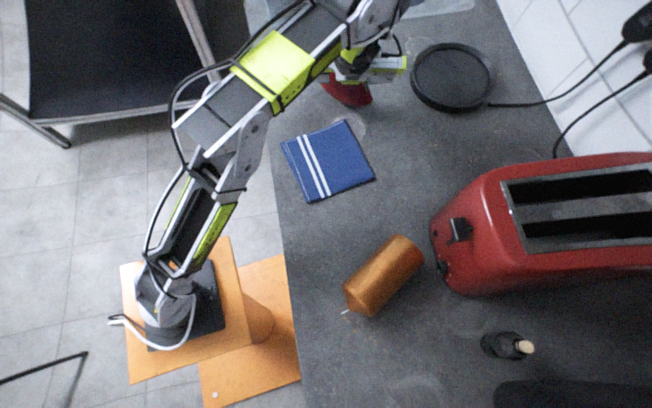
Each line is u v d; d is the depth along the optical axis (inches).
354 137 27.85
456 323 22.81
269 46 15.95
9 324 57.48
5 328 57.30
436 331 22.63
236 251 61.42
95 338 56.29
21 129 70.80
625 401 16.89
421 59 30.31
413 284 23.75
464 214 19.40
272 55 15.79
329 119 28.83
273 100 15.09
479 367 21.85
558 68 27.98
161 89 63.24
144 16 69.77
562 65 27.63
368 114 28.99
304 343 22.39
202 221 20.41
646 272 17.66
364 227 25.29
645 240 17.10
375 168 27.10
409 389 21.40
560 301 23.33
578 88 26.59
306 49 15.94
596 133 25.74
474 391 21.37
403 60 23.13
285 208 25.88
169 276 19.54
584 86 26.17
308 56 15.64
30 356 55.71
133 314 26.16
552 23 28.22
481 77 29.46
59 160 68.35
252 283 58.77
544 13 28.86
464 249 19.78
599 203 17.79
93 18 69.22
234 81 15.65
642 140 23.39
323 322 22.85
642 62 21.85
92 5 70.35
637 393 18.87
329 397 21.26
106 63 65.39
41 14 68.87
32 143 69.69
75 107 61.72
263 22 32.88
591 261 16.75
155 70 64.86
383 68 23.33
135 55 66.16
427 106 29.24
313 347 22.30
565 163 18.69
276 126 28.60
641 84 23.23
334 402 21.16
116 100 62.34
